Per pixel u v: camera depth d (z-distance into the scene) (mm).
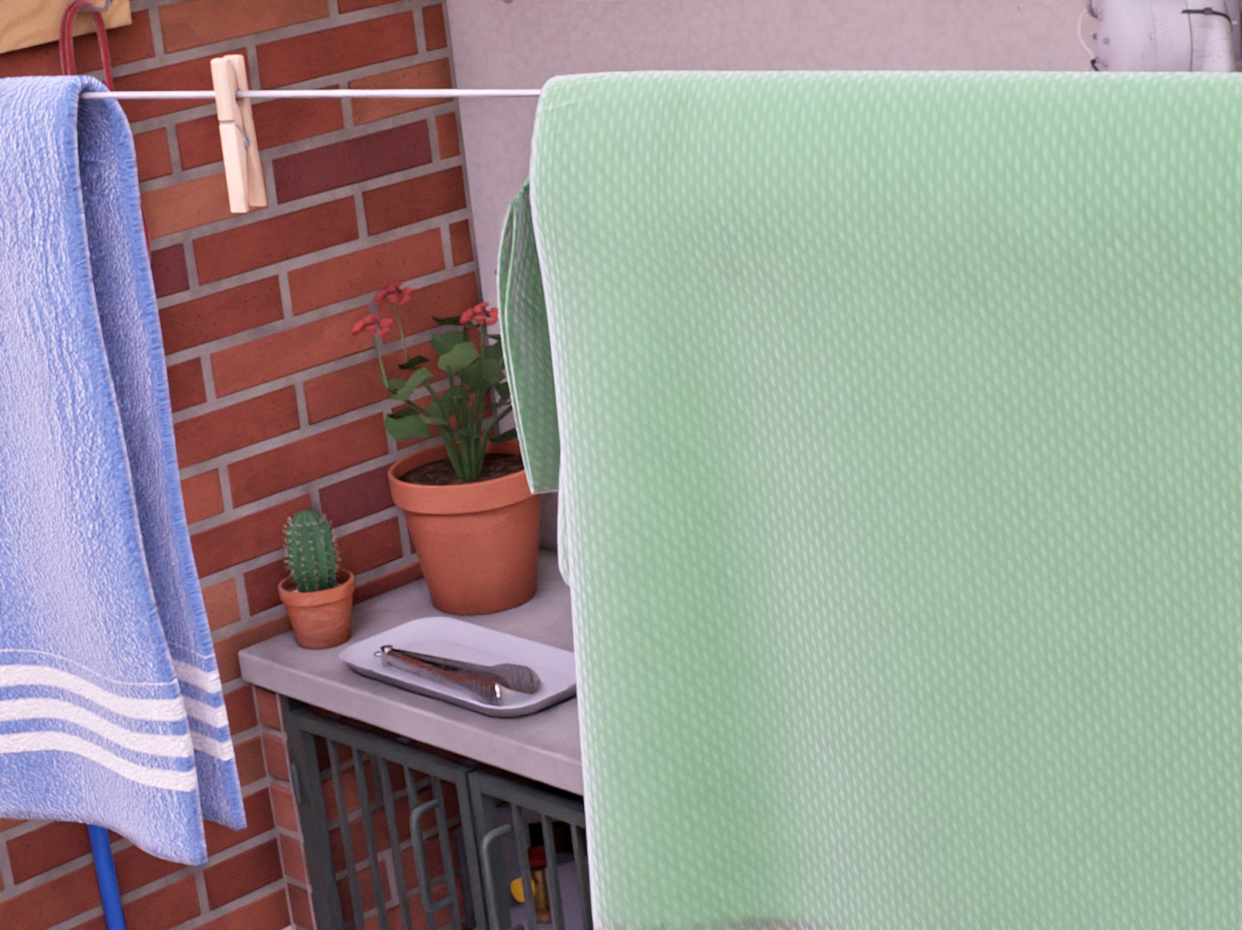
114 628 1428
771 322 1119
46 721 1509
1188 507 1029
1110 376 1033
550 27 3232
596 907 1236
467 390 3140
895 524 1110
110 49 3035
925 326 1074
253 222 3207
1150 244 1005
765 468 1146
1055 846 1113
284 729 3245
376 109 3307
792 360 1118
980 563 1092
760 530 1159
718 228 1119
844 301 1093
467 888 3354
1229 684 1041
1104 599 1064
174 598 1457
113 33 3034
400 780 3377
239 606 3270
